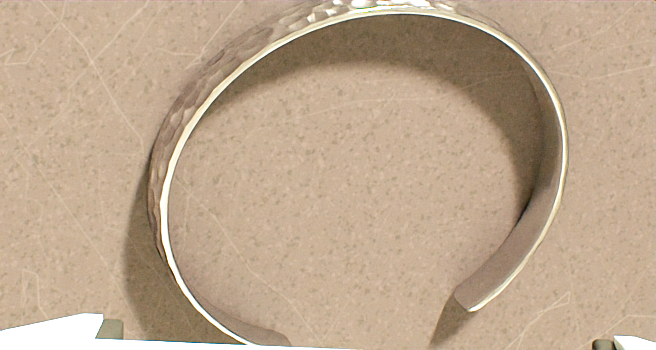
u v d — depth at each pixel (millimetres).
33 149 262
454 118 280
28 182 263
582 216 293
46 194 265
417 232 285
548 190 283
